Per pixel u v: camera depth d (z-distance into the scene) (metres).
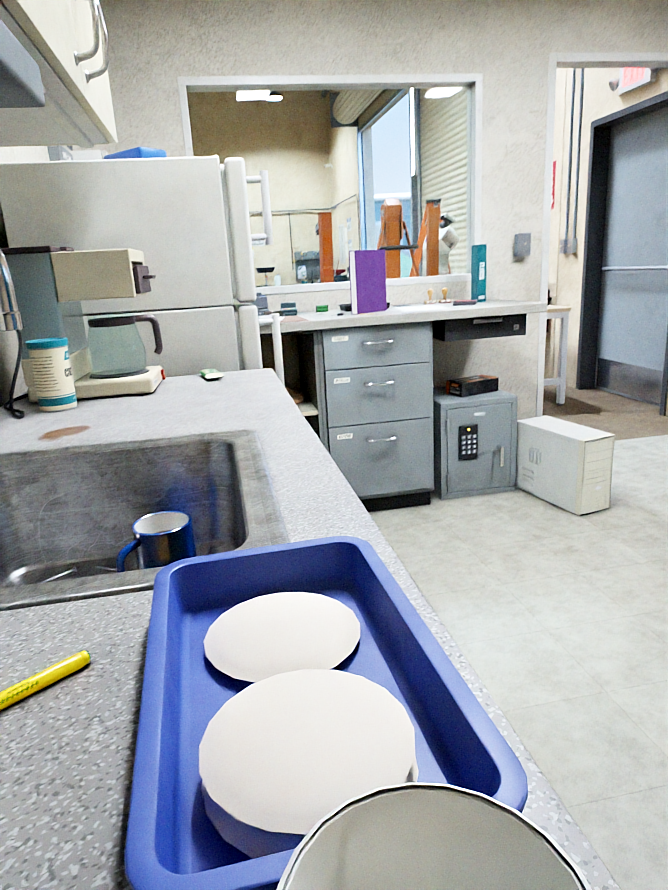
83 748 0.338
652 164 4.371
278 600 0.443
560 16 3.022
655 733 1.503
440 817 0.189
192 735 0.338
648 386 4.656
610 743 1.481
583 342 5.207
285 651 0.383
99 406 1.269
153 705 0.310
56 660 0.419
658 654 1.794
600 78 4.623
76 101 1.072
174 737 0.325
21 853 0.278
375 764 0.276
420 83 3.002
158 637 0.369
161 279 1.576
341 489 0.709
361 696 0.318
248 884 0.216
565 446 2.777
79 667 0.405
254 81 2.846
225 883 0.217
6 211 1.472
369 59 2.916
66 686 0.391
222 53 2.798
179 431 1.022
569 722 1.555
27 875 0.267
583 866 0.256
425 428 2.826
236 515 0.925
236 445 0.909
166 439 0.966
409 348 2.711
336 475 0.758
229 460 0.945
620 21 3.081
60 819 0.294
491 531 2.669
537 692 1.669
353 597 0.467
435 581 2.281
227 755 0.285
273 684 0.332
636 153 4.518
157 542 0.803
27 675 0.405
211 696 0.368
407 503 2.991
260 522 0.623
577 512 2.773
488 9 2.954
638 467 3.340
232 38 2.789
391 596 0.398
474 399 2.960
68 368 1.245
